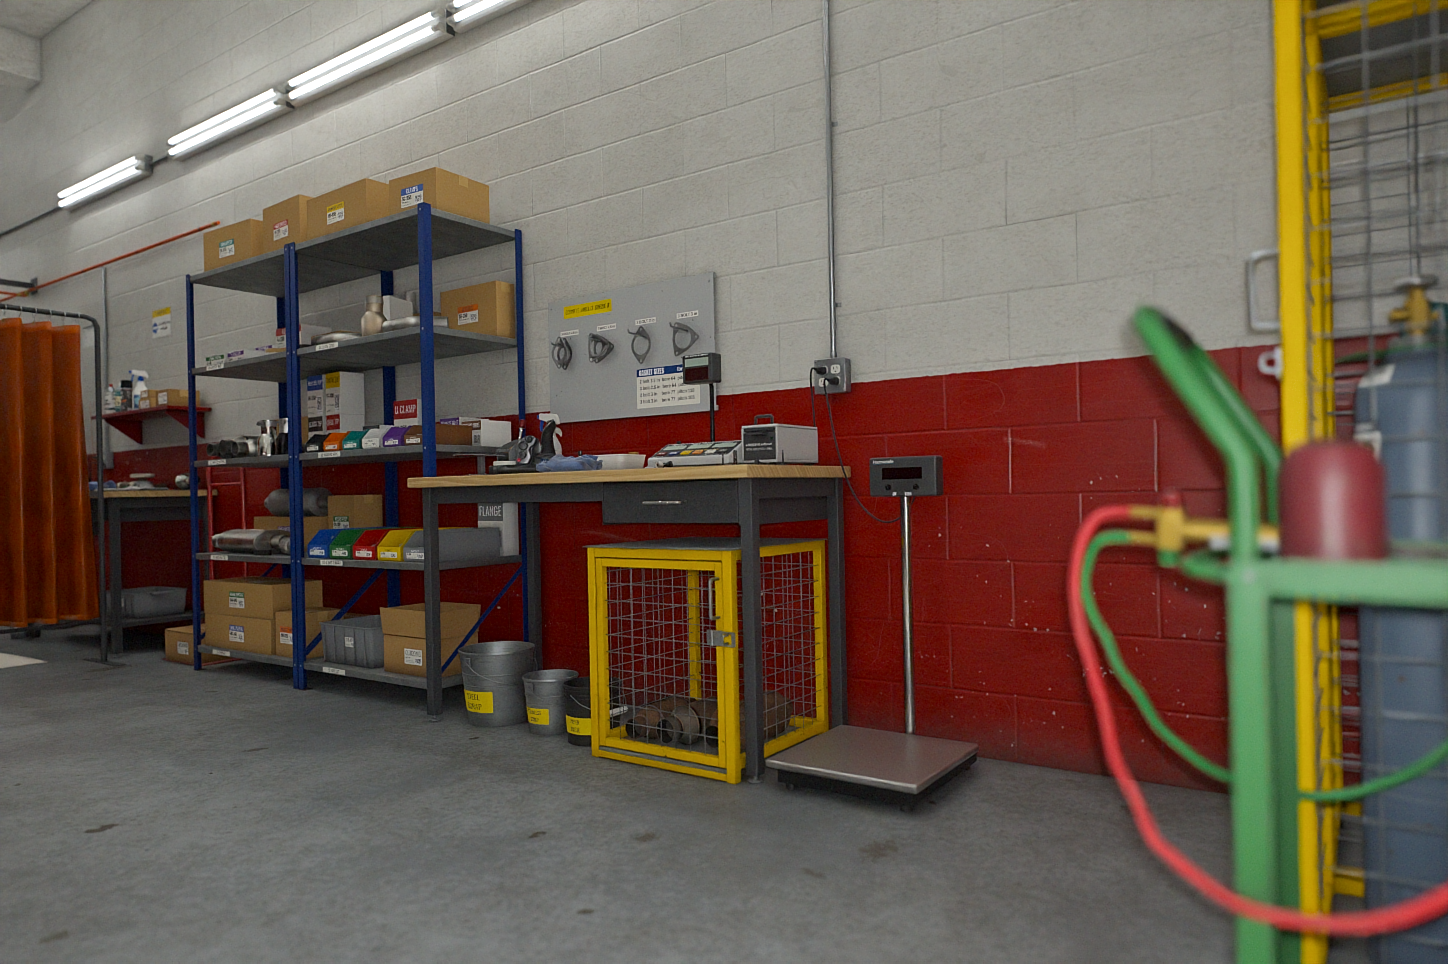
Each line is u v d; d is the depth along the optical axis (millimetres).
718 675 2653
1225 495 2448
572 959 1658
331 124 4737
